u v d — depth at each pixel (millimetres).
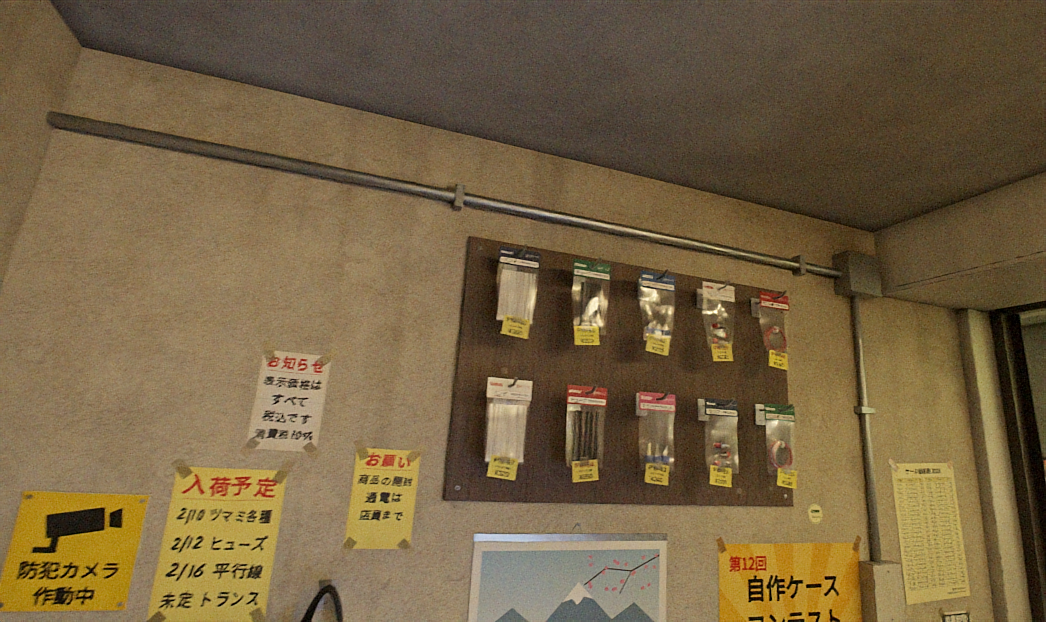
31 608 659
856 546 1110
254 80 891
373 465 834
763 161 1044
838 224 1307
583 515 931
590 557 915
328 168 892
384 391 866
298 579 768
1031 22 660
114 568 696
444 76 852
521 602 861
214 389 786
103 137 809
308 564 776
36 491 686
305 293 858
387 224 929
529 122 966
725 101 867
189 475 750
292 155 900
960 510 1235
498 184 1018
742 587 1001
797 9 672
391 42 781
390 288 906
